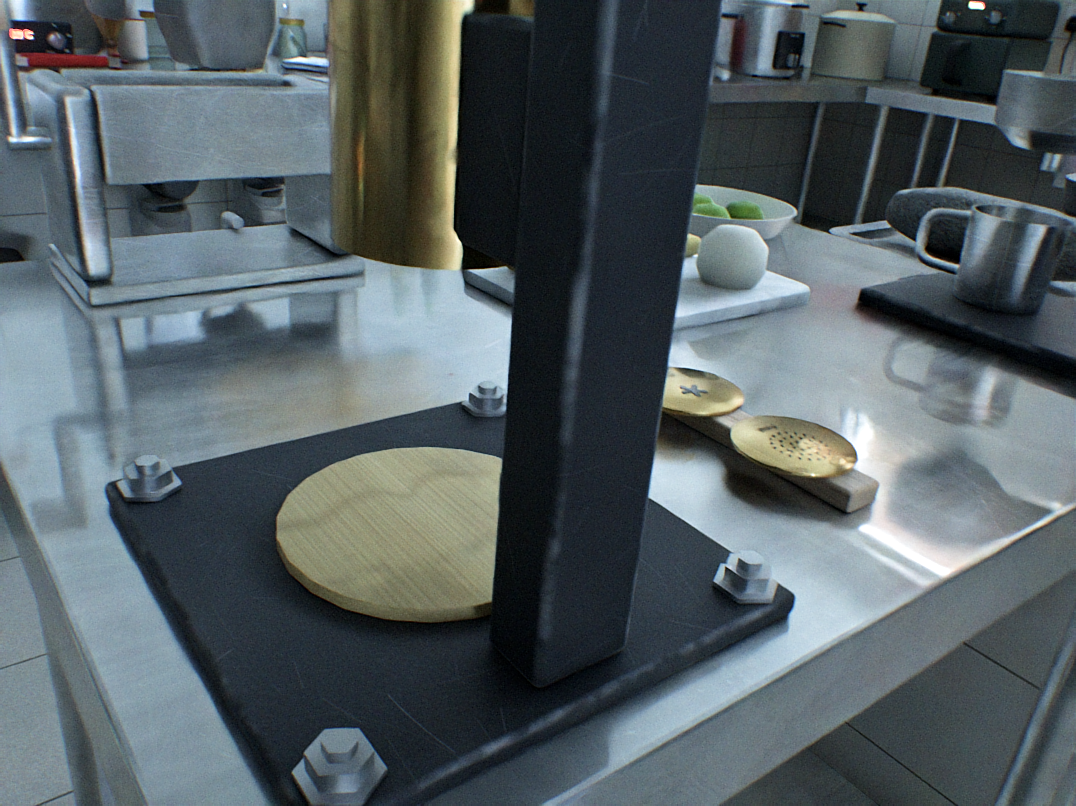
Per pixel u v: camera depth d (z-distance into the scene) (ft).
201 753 0.870
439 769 0.836
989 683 3.185
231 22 5.108
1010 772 2.782
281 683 0.918
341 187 0.934
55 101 1.783
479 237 0.859
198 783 0.838
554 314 0.777
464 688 0.933
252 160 2.042
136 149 1.886
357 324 1.959
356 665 0.950
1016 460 1.611
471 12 0.825
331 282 2.207
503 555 0.928
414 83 0.847
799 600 1.175
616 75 0.683
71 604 1.051
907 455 1.593
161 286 1.994
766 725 1.067
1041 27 9.522
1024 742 2.720
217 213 8.234
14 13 5.602
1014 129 2.121
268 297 2.070
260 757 0.842
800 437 1.508
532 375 0.822
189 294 2.045
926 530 1.363
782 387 1.832
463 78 0.830
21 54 5.437
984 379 1.969
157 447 1.401
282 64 6.600
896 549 1.308
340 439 1.404
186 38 5.027
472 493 1.251
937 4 11.187
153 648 0.995
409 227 0.906
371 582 1.050
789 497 1.421
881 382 1.902
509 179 0.802
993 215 2.388
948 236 3.231
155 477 1.202
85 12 5.917
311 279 2.215
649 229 0.768
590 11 0.669
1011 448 1.656
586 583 0.908
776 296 2.284
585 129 0.700
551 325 0.784
